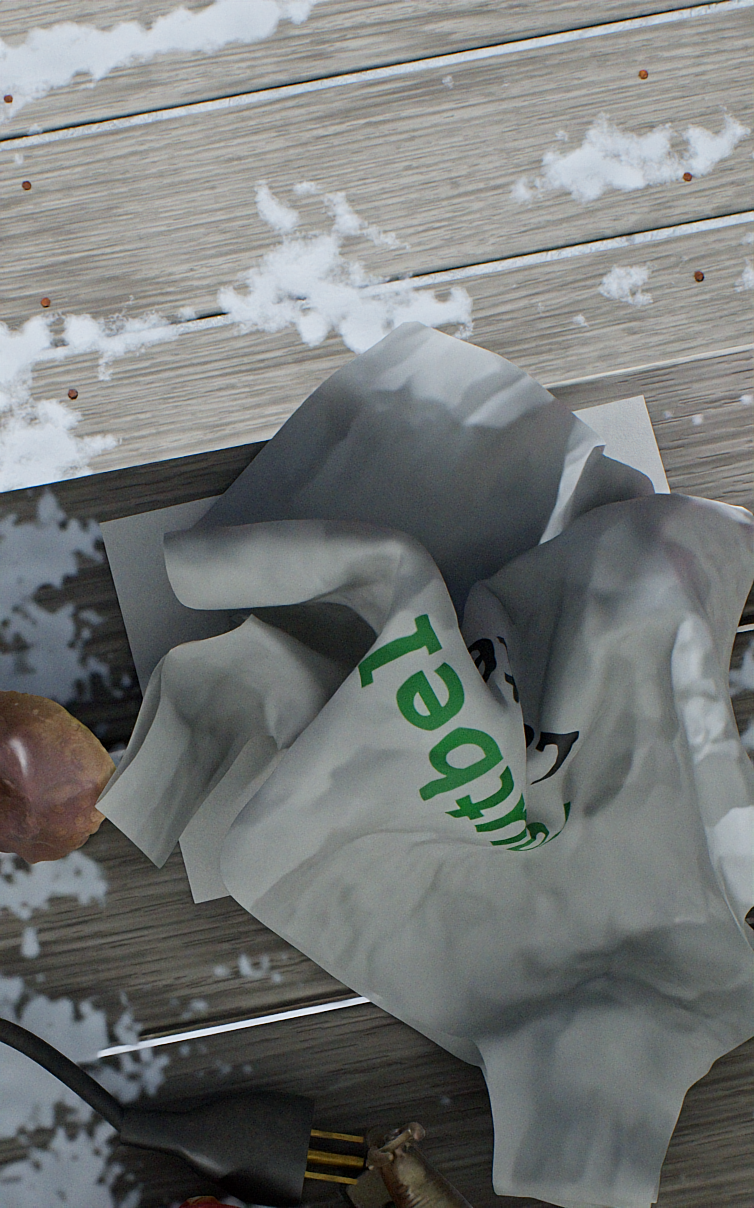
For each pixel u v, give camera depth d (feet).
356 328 5.419
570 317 5.429
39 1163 2.665
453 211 5.453
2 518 2.748
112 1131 2.668
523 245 5.445
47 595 2.738
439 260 5.440
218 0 5.505
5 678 2.726
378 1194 2.611
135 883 2.701
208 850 2.703
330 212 5.451
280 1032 2.683
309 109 5.479
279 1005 2.716
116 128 5.474
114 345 5.411
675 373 2.771
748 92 5.489
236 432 5.395
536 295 5.434
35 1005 2.684
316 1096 2.675
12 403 5.395
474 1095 2.676
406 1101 2.675
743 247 5.449
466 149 5.470
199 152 5.466
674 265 5.444
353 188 5.458
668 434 2.763
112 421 5.396
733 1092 2.678
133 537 2.744
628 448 2.759
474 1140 2.670
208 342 5.418
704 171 5.465
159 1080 2.675
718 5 5.523
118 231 5.444
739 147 5.474
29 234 5.442
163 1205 2.661
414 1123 2.359
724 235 5.452
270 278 5.431
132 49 5.491
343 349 5.418
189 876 2.700
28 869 2.702
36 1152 2.665
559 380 5.412
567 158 5.466
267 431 5.395
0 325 5.417
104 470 5.383
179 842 2.704
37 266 5.433
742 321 5.430
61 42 5.492
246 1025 5.239
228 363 5.413
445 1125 2.672
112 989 2.687
